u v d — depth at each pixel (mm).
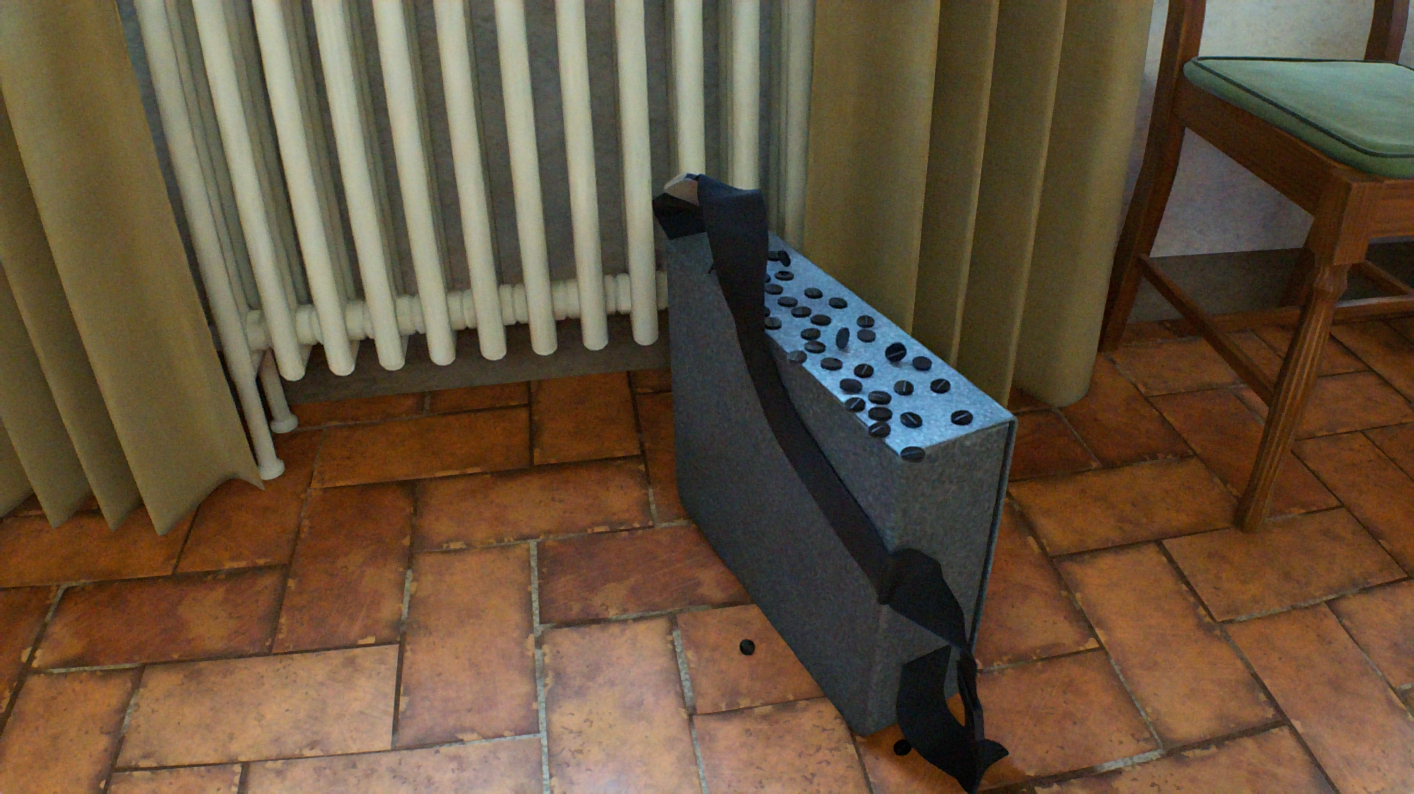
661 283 1215
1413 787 803
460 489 1188
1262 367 1412
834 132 1037
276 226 1097
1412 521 1114
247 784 831
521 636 993
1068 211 1115
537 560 1088
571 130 1054
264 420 1179
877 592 767
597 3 1136
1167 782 832
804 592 909
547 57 1159
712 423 1006
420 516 1147
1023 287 1097
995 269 1121
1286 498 1159
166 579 1048
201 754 855
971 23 939
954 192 1034
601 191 1262
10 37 757
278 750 864
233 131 982
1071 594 1037
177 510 1046
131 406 965
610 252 1309
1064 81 1055
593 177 1092
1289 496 1162
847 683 876
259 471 1199
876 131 1004
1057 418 1307
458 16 970
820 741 885
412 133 1024
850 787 843
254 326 1144
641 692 934
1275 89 1045
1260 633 976
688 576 1067
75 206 861
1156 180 1246
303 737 878
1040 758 862
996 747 826
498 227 1262
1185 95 1161
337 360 1144
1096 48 1006
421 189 1059
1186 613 1006
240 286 1128
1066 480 1197
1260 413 1313
